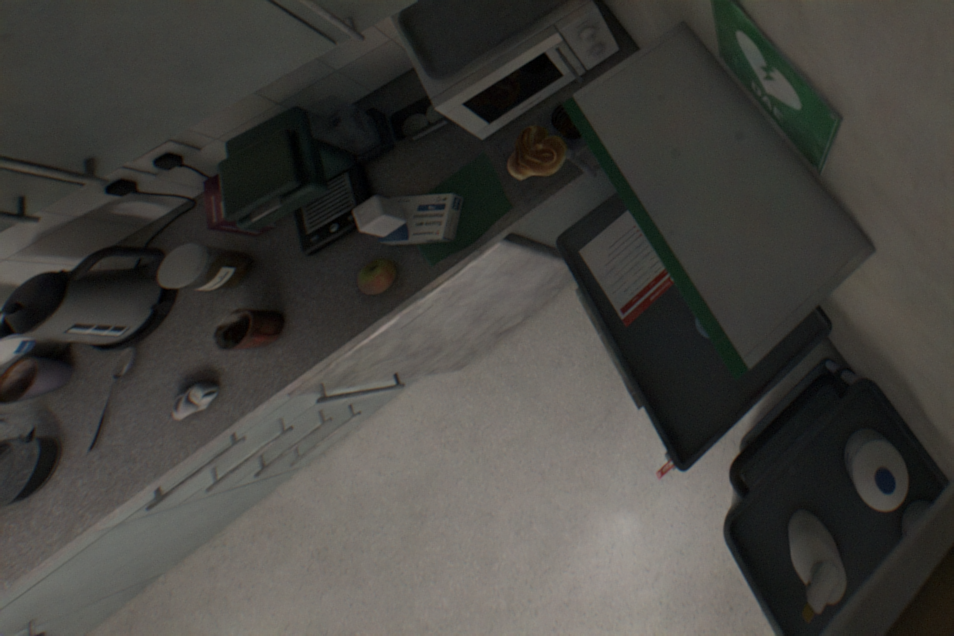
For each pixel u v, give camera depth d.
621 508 1.730
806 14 0.401
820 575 0.832
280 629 1.620
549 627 1.598
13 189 0.796
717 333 0.584
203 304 1.271
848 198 0.600
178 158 1.269
